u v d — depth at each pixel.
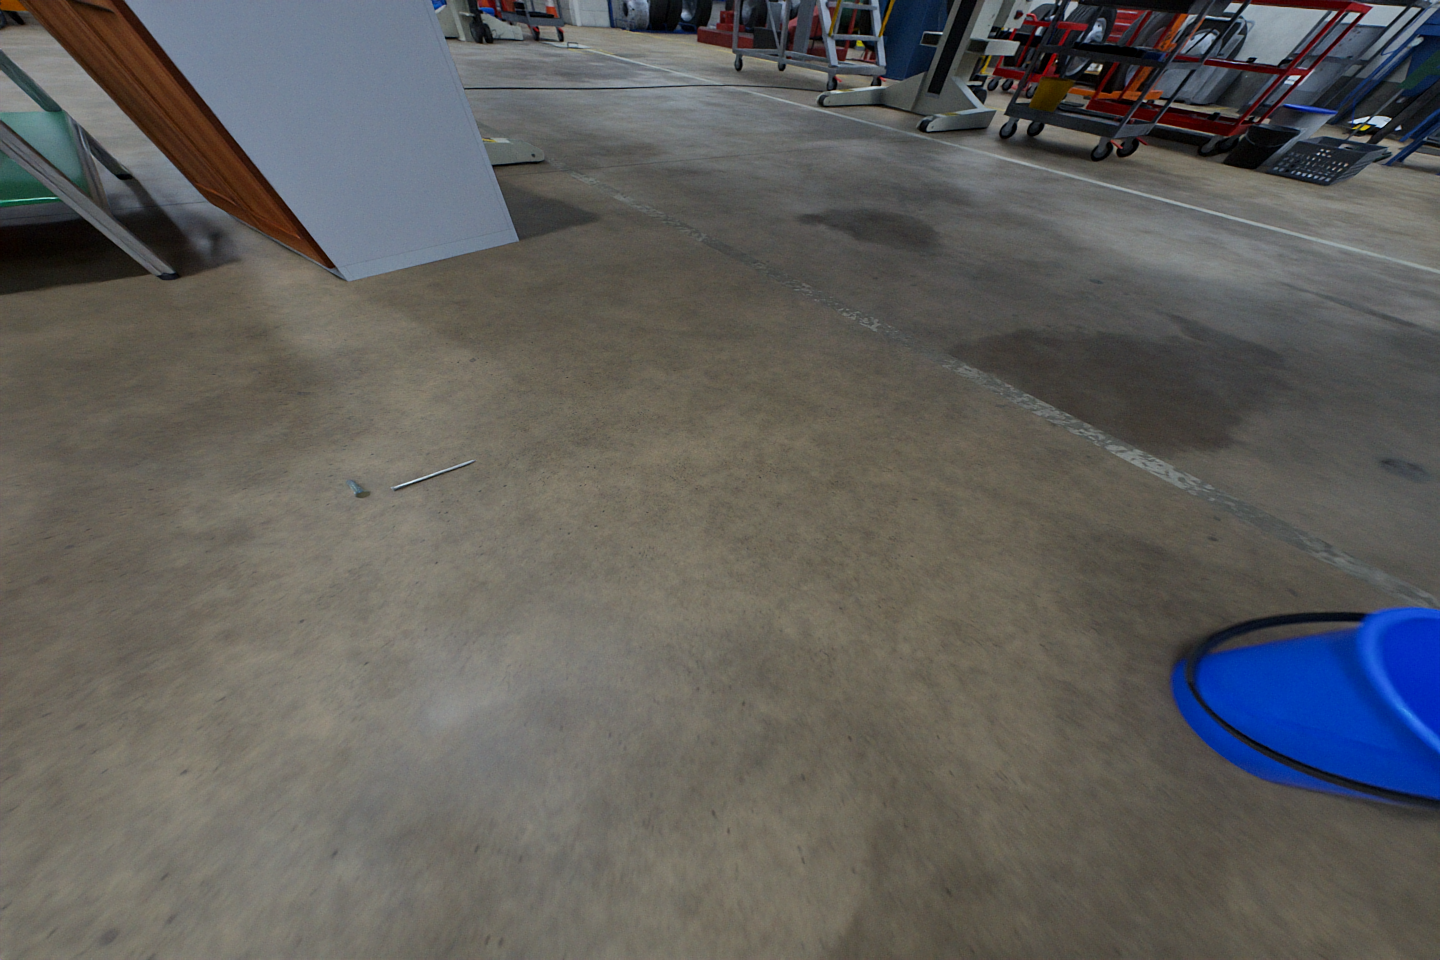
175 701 0.577
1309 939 0.498
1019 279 1.659
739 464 0.927
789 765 0.576
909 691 0.647
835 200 2.133
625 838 0.516
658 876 0.497
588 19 7.203
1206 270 1.851
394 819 0.514
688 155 2.487
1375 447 1.116
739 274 1.526
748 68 5.136
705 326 1.284
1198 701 0.599
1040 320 1.451
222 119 0.959
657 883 0.493
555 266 1.472
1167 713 0.651
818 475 0.922
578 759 0.564
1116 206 2.391
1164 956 0.481
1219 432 1.114
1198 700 0.605
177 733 0.554
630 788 0.548
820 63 5.980
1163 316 1.533
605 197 1.944
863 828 0.538
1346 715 0.479
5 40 3.320
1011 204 2.285
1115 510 0.913
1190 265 1.877
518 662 0.637
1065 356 1.309
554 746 0.572
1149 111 3.522
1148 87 2.703
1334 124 5.302
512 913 0.470
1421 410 1.245
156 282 1.241
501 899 0.476
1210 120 3.498
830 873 0.508
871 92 3.902
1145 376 1.266
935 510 0.880
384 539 0.754
